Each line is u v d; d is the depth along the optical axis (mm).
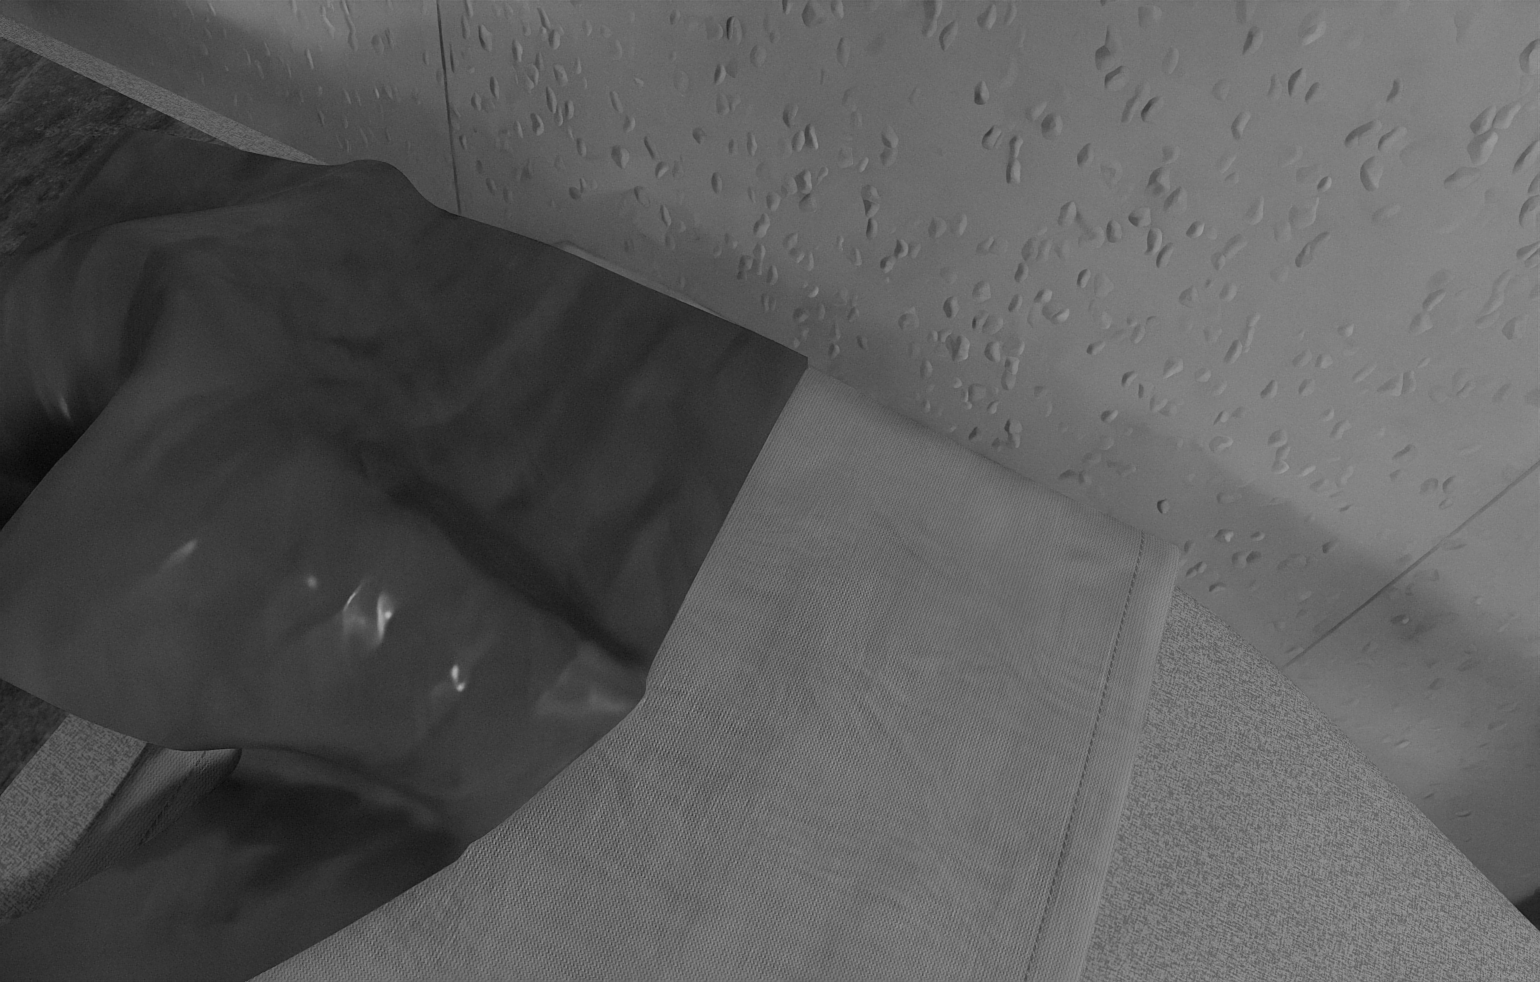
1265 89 317
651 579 355
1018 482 402
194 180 424
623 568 354
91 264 298
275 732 269
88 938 255
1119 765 342
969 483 397
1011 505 394
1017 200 397
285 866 278
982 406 491
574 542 354
